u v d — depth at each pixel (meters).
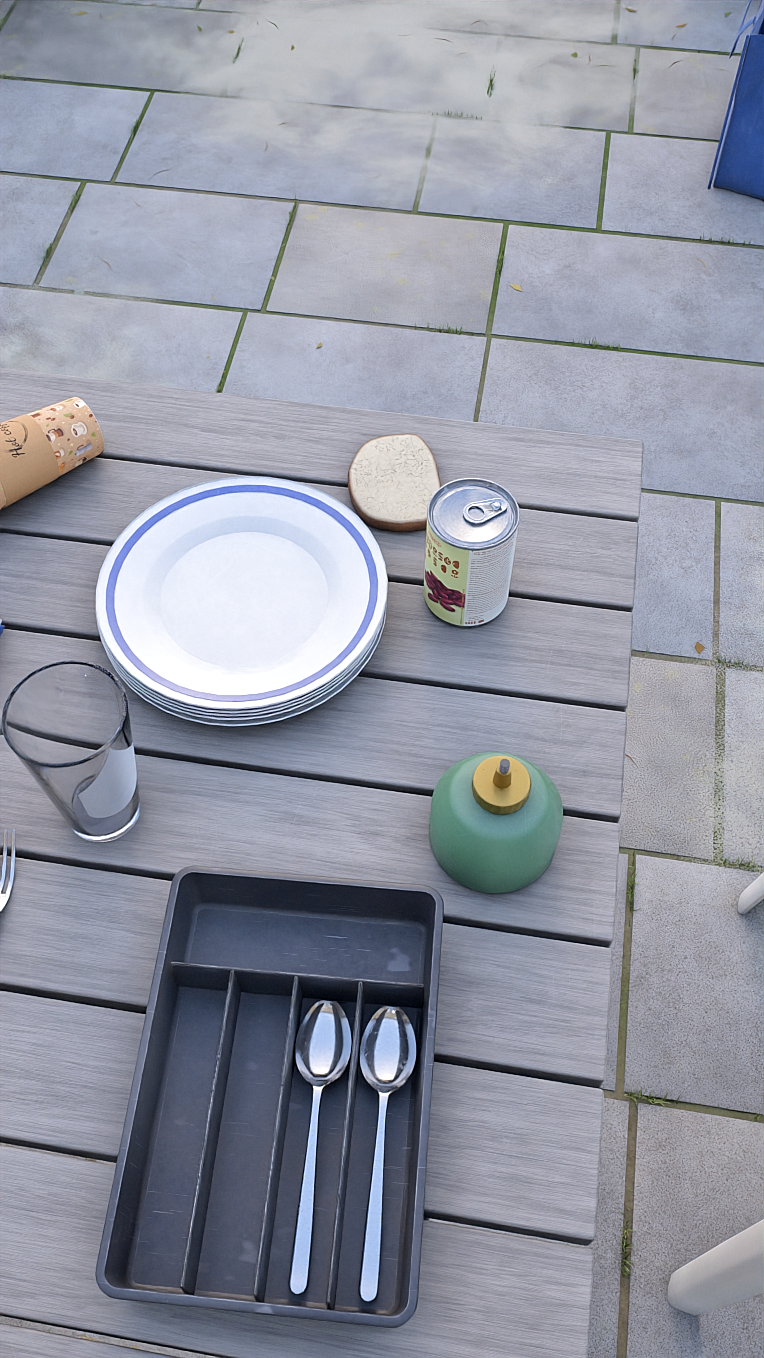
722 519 2.114
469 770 0.919
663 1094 1.589
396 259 2.491
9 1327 0.788
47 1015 0.898
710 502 2.134
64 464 1.152
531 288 2.440
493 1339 0.782
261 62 2.879
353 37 2.933
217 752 1.017
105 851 0.969
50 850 0.970
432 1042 0.835
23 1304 0.795
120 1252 0.789
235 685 1.004
